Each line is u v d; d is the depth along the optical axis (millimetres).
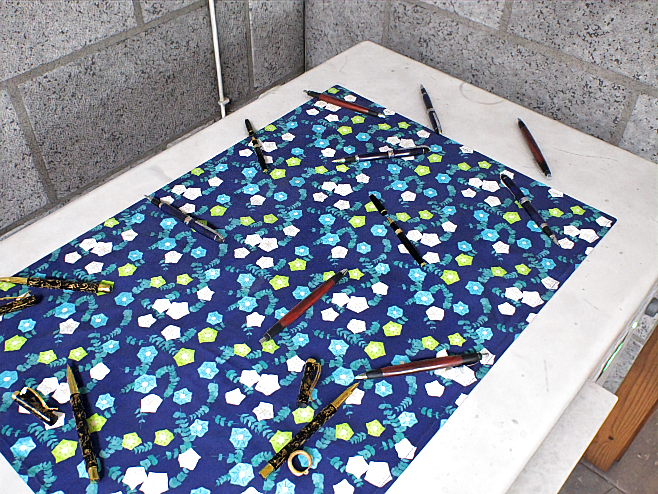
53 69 948
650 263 750
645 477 1463
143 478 557
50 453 572
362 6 1194
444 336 670
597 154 896
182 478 558
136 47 1037
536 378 636
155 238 764
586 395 649
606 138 1005
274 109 961
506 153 894
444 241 768
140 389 619
